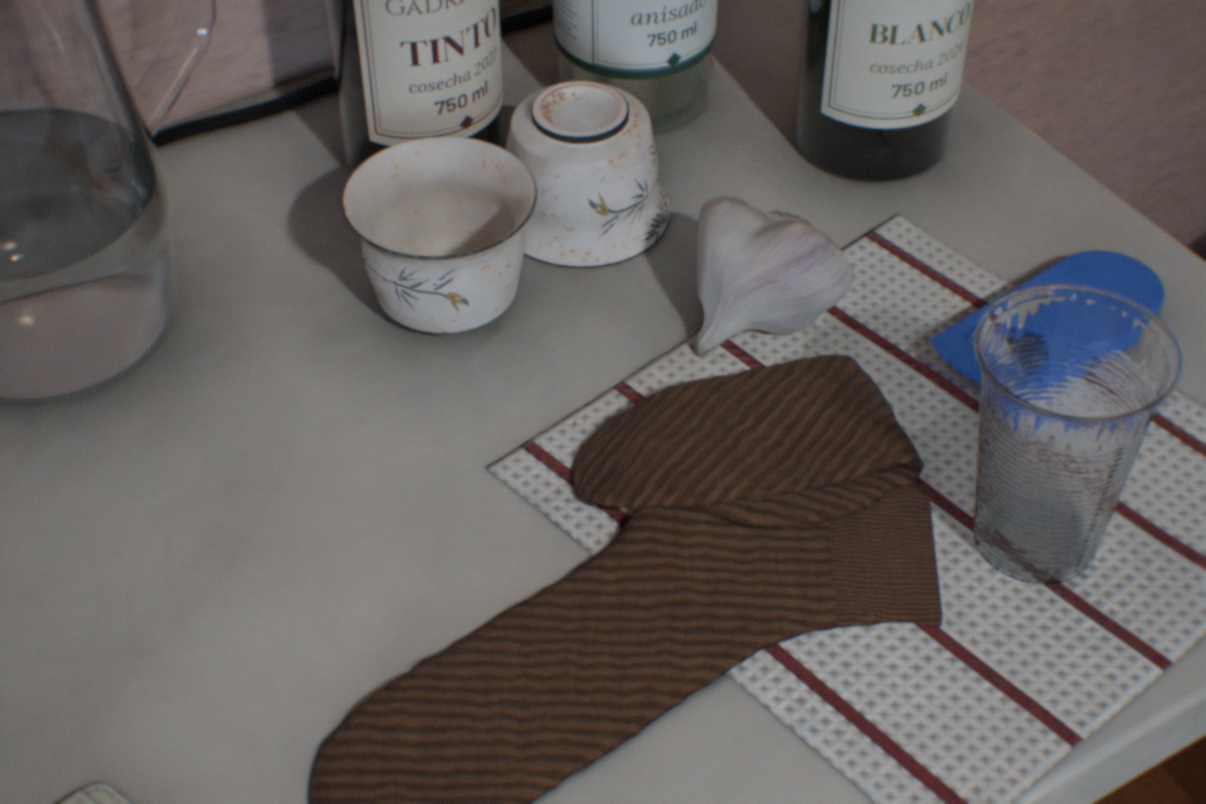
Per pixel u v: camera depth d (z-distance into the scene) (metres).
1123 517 0.718
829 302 0.765
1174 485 0.730
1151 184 1.423
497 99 0.844
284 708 0.655
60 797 0.630
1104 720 0.650
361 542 0.710
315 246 0.833
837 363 0.756
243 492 0.728
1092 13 1.250
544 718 0.647
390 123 0.822
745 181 0.866
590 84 0.822
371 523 0.717
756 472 0.713
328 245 0.833
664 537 0.701
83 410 0.760
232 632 0.679
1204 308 0.804
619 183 0.804
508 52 0.939
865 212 0.850
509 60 0.935
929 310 0.802
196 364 0.779
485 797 0.624
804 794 0.631
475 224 0.812
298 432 0.751
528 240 0.826
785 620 0.676
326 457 0.741
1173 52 1.330
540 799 0.629
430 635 0.678
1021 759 0.639
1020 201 0.856
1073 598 0.690
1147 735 0.653
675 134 0.891
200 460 0.740
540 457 0.739
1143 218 0.847
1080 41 1.261
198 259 0.826
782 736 0.647
